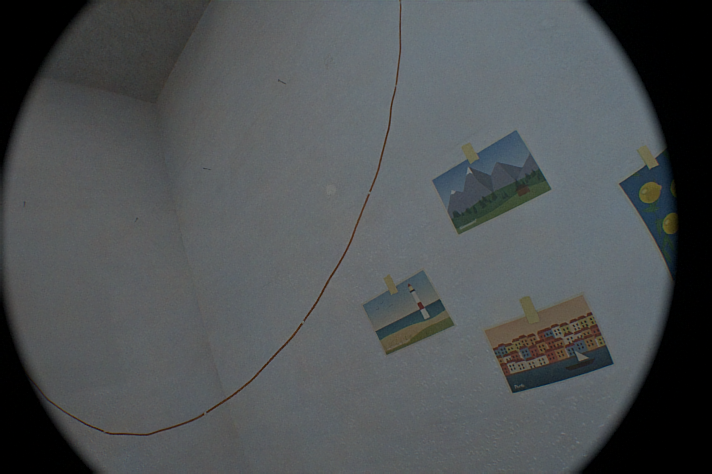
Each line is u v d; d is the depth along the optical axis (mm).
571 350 353
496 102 416
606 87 326
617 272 324
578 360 347
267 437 738
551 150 373
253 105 778
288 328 686
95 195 873
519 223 399
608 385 321
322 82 626
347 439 578
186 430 737
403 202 509
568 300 359
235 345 822
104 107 1043
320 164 628
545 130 376
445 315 462
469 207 441
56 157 825
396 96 518
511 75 401
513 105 401
